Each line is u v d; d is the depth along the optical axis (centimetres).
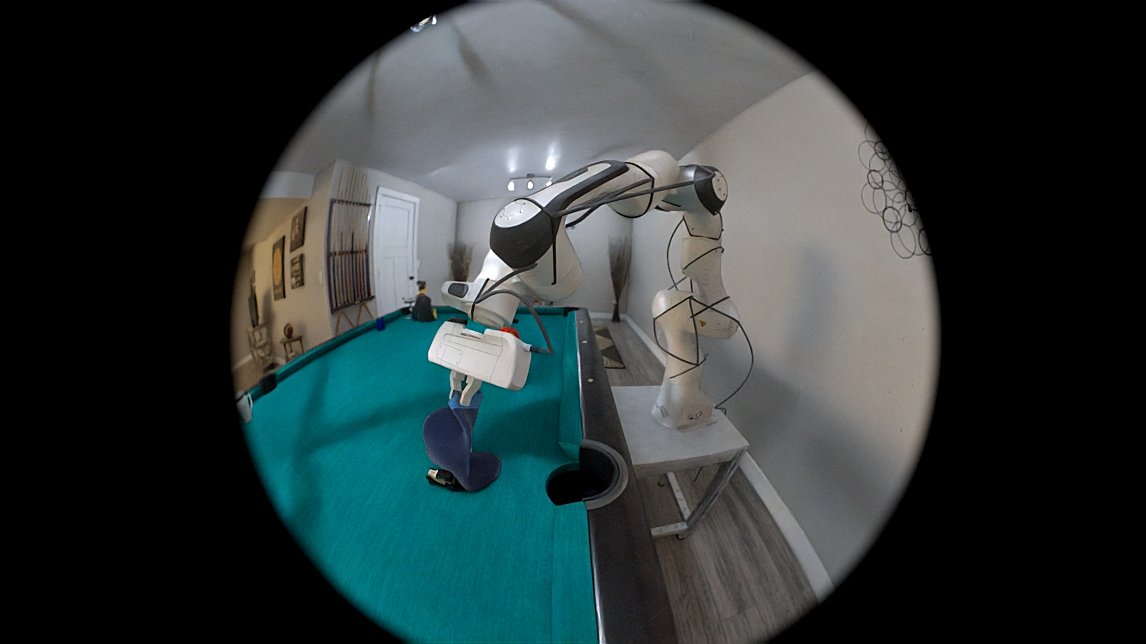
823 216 55.7
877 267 32.6
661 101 97.8
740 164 104.9
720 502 89.7
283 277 99.8
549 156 212.2
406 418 41.9
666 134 144.0
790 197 73.1
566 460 38.4
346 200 116.0
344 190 108.6
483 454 36.4
